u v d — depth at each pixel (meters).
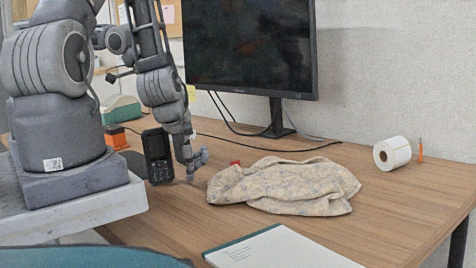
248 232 0.735
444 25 0.899
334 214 0.745
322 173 0.899
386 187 0.844
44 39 0.552
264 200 0.807
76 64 0.592
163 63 0.834
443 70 0.930
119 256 0.354
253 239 0.693
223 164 1.097
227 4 1.176
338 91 1.188
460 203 0.723
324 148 1.133
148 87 0.828
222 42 1.220
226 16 1.188
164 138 0.983
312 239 0.686
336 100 1.201
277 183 0.832
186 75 1.387
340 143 1.159
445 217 0.685
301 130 1.333
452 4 0.868
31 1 2.310
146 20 0.835
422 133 1.014
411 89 1.010
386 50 1.038
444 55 0.919
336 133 1.229
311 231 0.713
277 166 0.875
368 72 1.097
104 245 0.361
